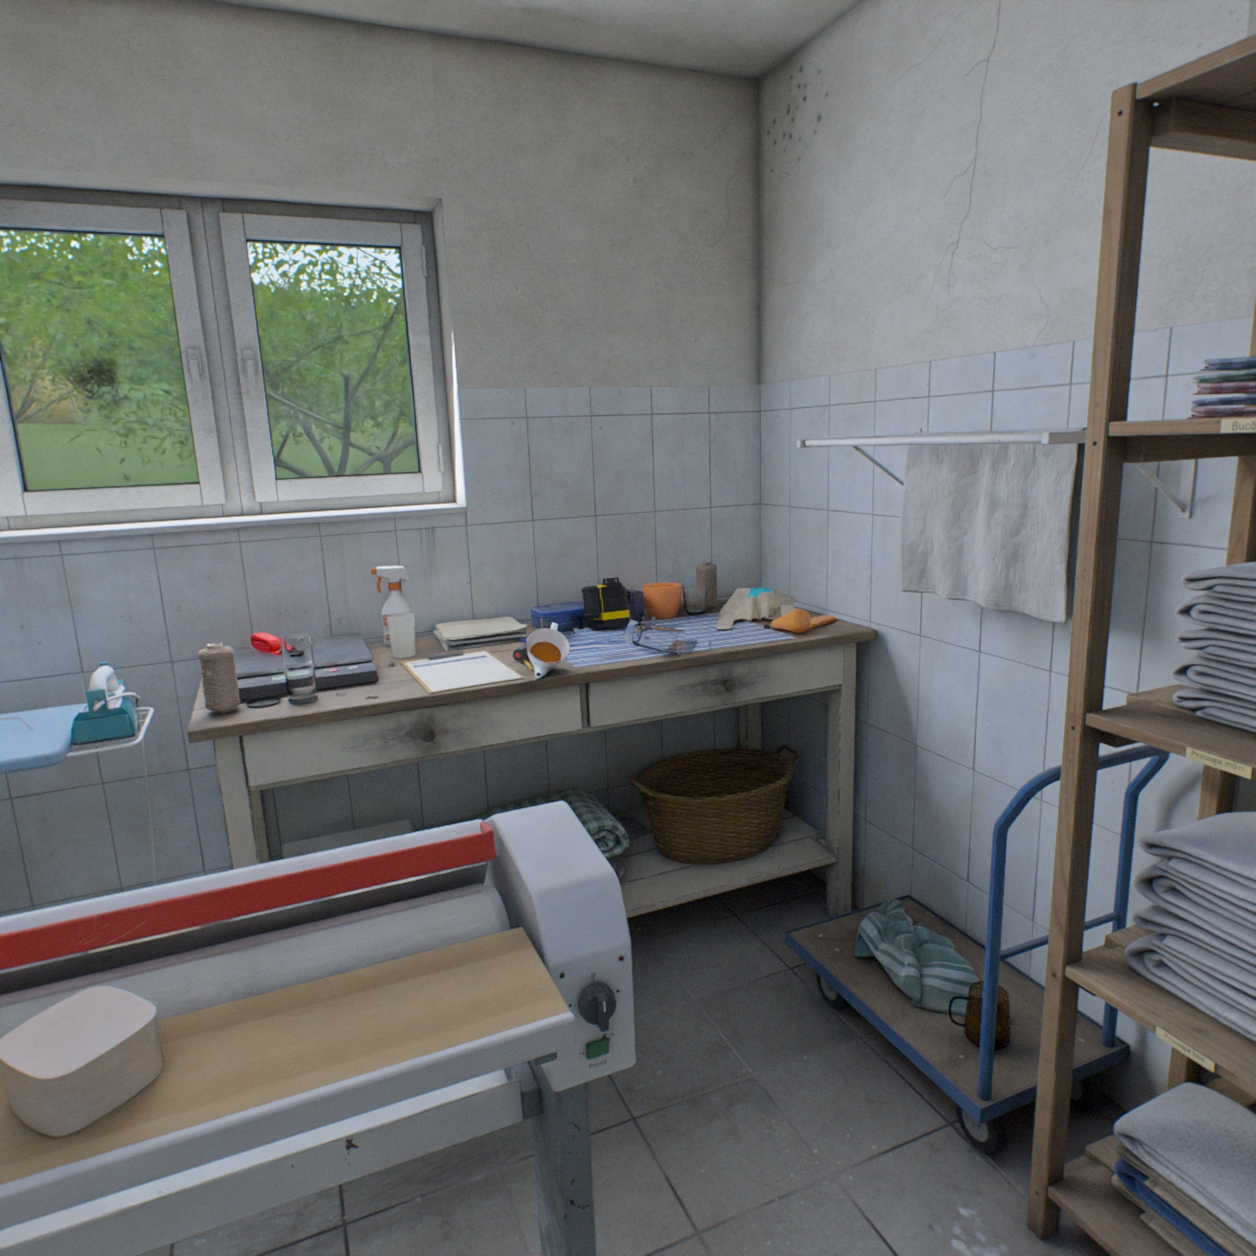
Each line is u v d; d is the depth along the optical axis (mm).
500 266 2390
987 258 1878
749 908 2637
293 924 976
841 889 2521
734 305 2692
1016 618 1921
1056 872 1398
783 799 2548
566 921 908
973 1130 1721
